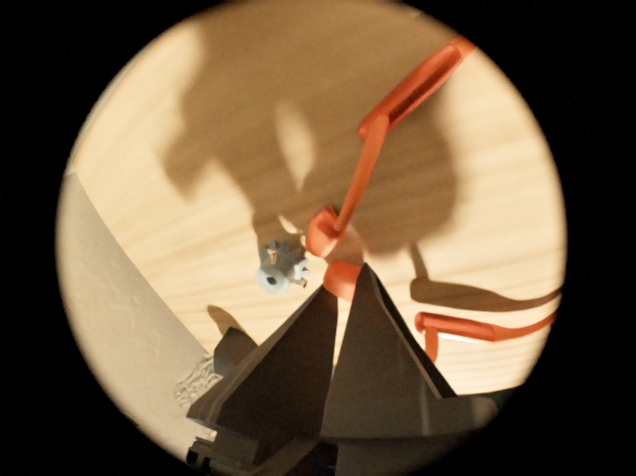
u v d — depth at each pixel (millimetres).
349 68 77
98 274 190
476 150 78
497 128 72
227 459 75
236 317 184
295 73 83
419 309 125
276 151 102
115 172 140
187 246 155
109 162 137
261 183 113
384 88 77
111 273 202
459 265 104
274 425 71
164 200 139
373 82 77
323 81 82
